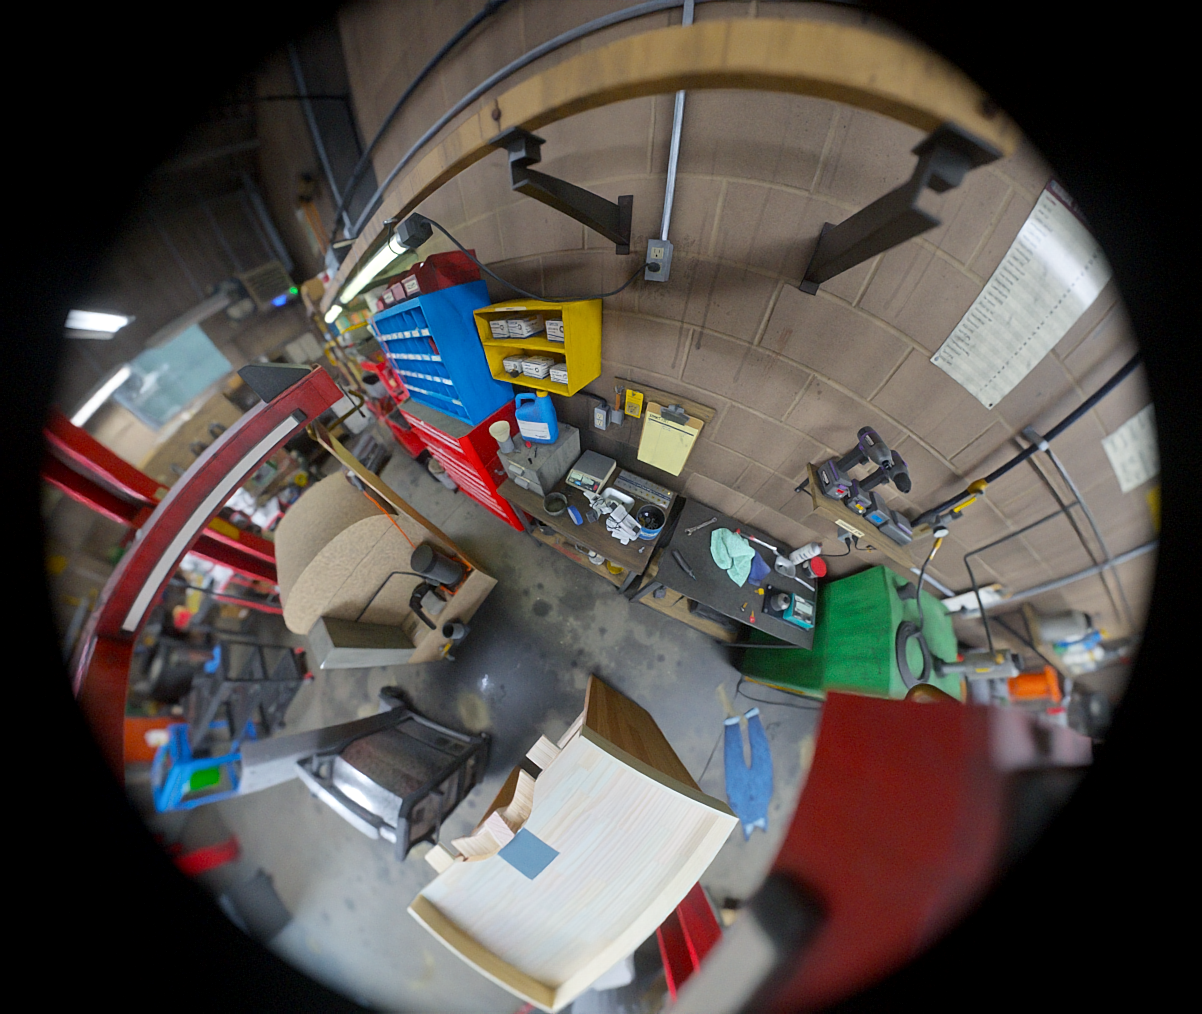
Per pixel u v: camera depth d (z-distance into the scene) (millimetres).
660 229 348
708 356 575
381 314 585
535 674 1278
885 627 425
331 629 514
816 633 755
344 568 611
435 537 1091
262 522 859
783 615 730
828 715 78
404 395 1321
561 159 247
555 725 1072
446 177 140
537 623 1500
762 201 199
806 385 460
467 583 1210
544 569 1756
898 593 462
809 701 1006
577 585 1687
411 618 1017
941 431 241
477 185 330
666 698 1184
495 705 1118
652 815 303
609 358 761
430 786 421
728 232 289
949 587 383
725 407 674
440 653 1139
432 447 1461
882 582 521
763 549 932
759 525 979
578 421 1133
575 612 1562
